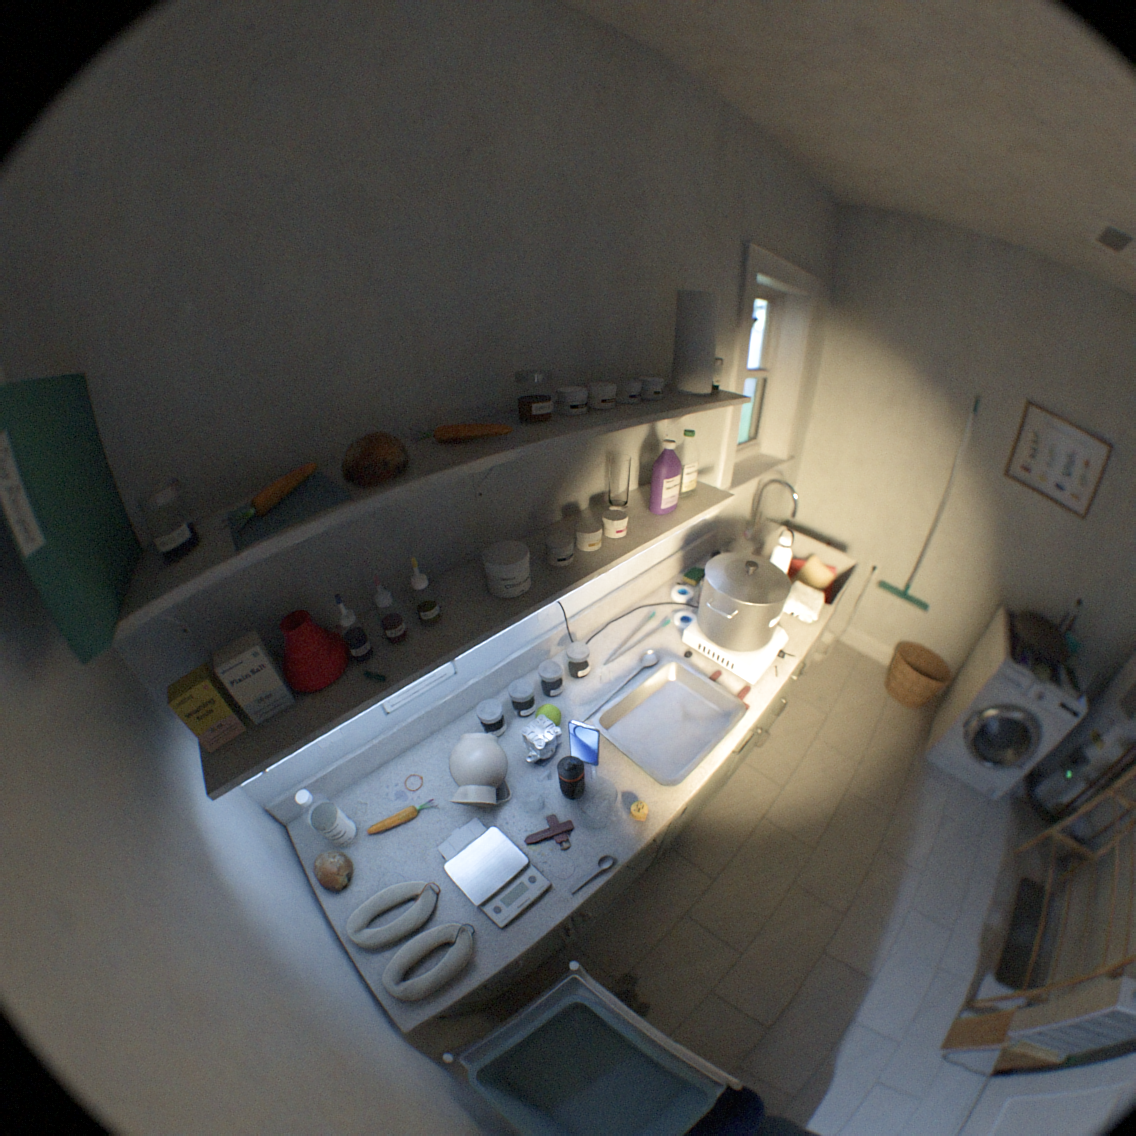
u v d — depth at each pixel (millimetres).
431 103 344
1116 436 917
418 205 469
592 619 1382
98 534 248
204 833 403
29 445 106
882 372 1791
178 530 348
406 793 900
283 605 639
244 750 485
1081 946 551
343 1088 190
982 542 1743
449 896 707
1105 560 1162
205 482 447
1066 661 1298
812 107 601
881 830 1571
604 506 1172
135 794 276
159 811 313
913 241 1277
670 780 912
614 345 953
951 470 1739
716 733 1087
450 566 910
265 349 433
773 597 1129
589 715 1133
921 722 2079
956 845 1407
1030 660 1329
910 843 1482
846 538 2398
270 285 384
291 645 574
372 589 781
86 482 226
